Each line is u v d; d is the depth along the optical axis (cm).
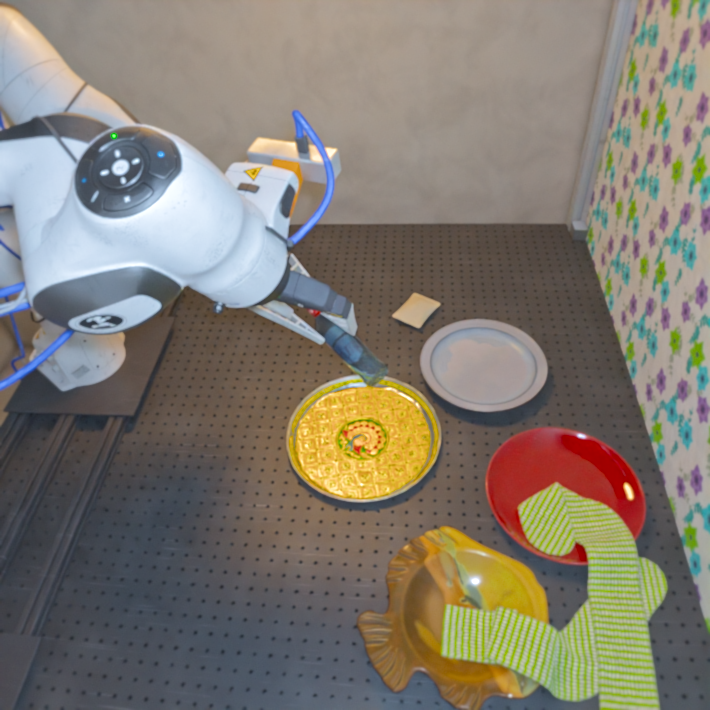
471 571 92.0
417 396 119.6
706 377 89.0
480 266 149.7
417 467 109.1
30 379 126.4
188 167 37.7
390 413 118.4
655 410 108.2
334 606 92.2
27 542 103.0
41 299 41.5
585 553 93.8
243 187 51.1
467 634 86.0
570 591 91.4
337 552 98.6
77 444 117.8
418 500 104.5
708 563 86.6
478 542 98.8
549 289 141.9
